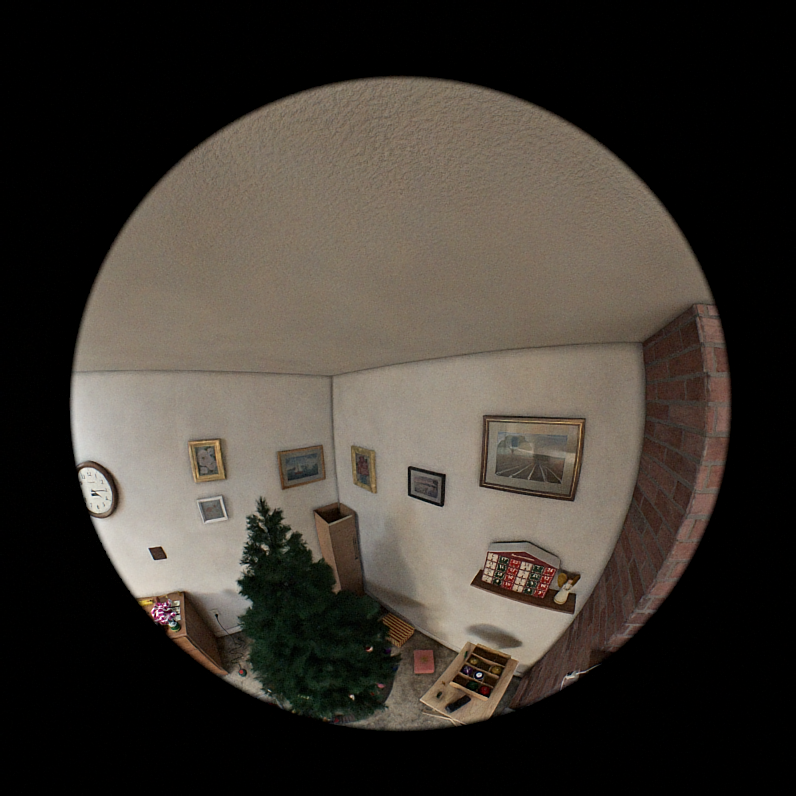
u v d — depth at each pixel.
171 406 0.829
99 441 0.382
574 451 0.638
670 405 0.276
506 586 0.708
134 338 0.292
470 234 0.203
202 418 1.002
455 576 1.002
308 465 1.625
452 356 1.028
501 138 0.064
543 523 0.709
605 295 0.260
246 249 0.188
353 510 1.692
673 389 0.260
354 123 0.060
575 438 0.638
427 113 0.053
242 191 0.098
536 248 0.203
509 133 0.057
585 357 0.609
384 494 1.403
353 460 1.598
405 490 1.267
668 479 0.244
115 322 0.176
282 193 0.119
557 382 0.697
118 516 0.400
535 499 0.748
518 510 0.797
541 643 0.534
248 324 0.455
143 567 0.424
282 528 0.650
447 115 0.053
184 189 0.059
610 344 0.530
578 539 0.585
